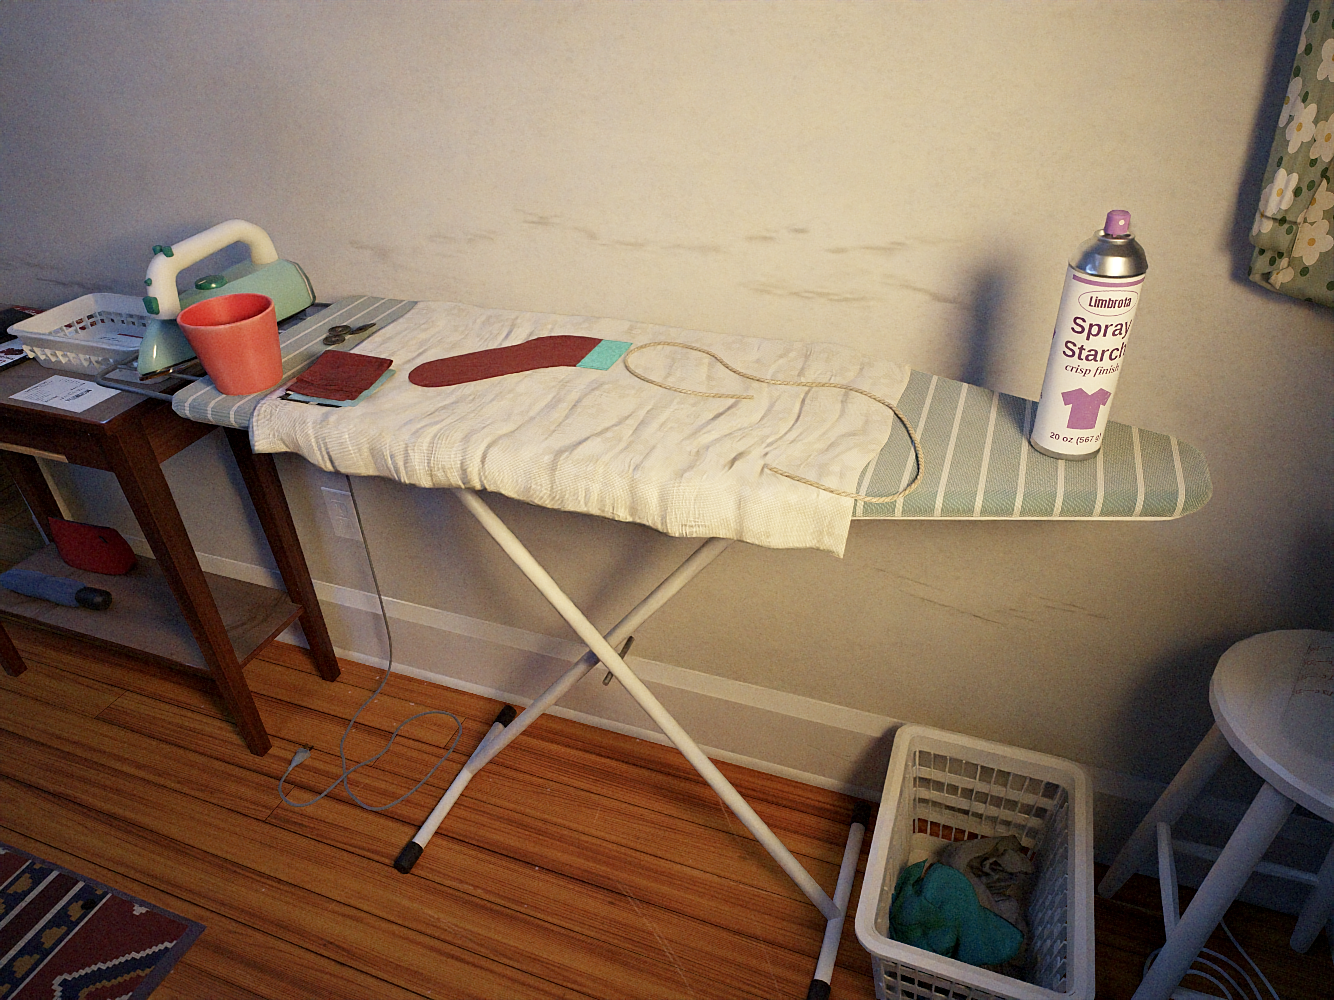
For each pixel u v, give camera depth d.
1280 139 0.845
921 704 1.474
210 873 1.545
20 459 1.898
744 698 1.599
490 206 1.259
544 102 1.148
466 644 1.808
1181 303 1.008
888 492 0.843
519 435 0.953
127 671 1.976
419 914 1.465
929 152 1.017
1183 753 1.339
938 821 1.481
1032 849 1.431
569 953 1.400
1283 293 0.930
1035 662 1.346
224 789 1.694
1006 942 1.201
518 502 1.556
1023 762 1.371
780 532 0.854
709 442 0.928
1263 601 1.164
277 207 1.396
